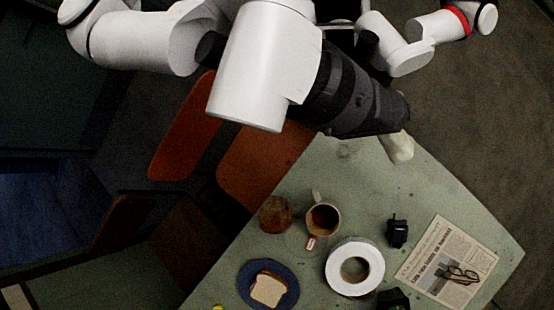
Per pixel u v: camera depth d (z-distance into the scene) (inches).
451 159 50.60
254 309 29.16
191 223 44.74
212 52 8.96
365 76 10.68
